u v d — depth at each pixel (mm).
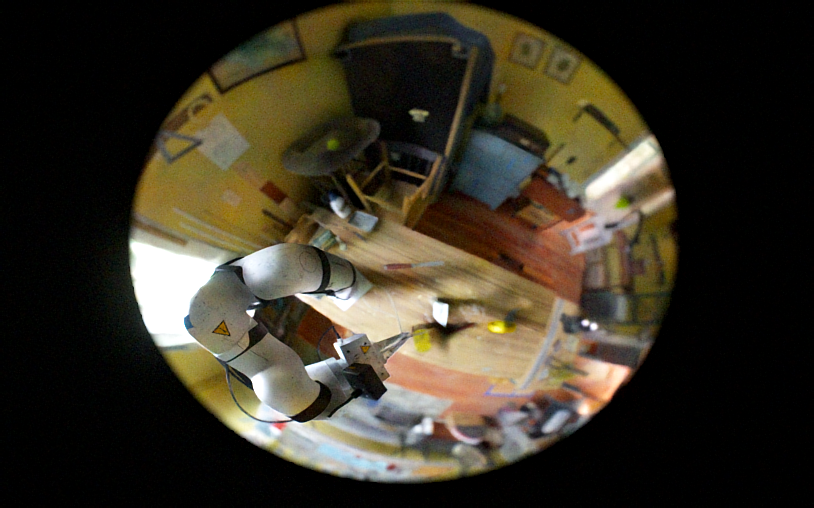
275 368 93
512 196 1739
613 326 580
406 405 834
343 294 491
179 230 235
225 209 468
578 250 1273
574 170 890
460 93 475
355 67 434
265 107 354
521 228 1569
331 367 181
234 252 592
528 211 1354
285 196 756
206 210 361
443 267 614
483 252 1457
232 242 573
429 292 576
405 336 340
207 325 53
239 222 584
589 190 1676
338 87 598
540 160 774
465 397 852
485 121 902
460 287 582
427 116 692
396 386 940
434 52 285
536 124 778
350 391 889
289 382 85
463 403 816
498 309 539
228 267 112
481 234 1533
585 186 913
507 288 573
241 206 560
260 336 105
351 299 553
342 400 121
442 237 1517
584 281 1252
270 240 795
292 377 95
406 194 617
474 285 583
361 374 147
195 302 55
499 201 1451
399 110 709
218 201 412
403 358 1071
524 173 980
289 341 983
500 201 1444
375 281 591
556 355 404
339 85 589
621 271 679
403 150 860
